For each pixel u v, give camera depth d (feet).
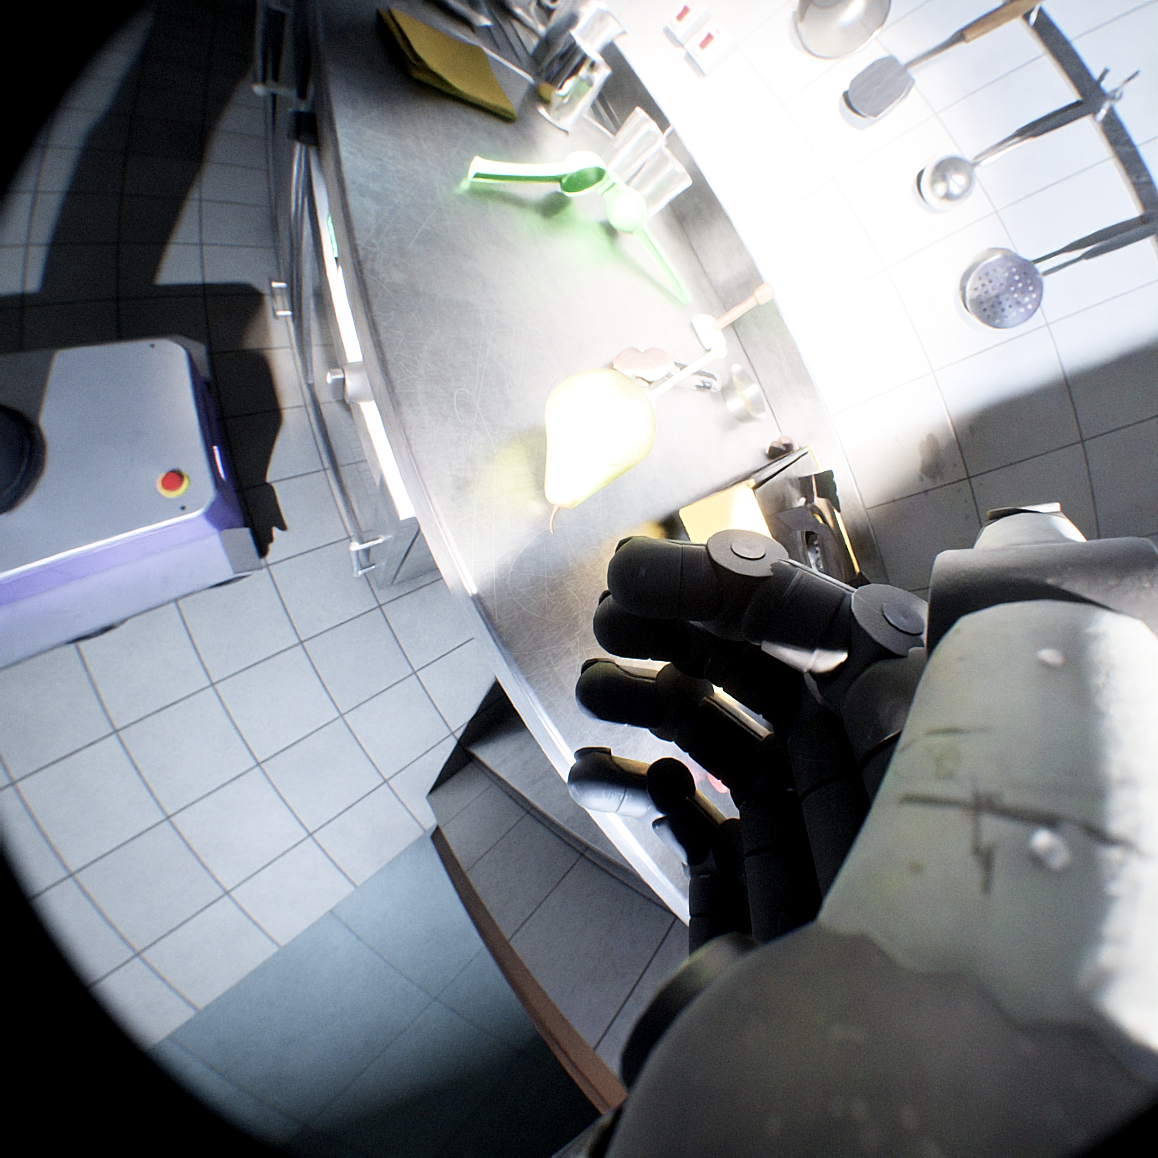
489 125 0.822
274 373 1.964
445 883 1.931
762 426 1.891
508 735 2.409
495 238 0.754
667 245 1.676
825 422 1.967
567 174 0.942
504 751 2.183
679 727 0.375
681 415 1.233
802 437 2.076
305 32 0.515
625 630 0.352
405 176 0.563
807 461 1.403
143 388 0.882
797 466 1.248
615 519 0.845
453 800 1.997
